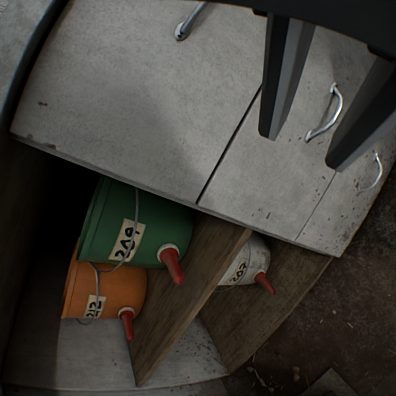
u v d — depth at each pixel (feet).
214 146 0.872
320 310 2.060
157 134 0.762
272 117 0.243
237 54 0.743
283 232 1.286
